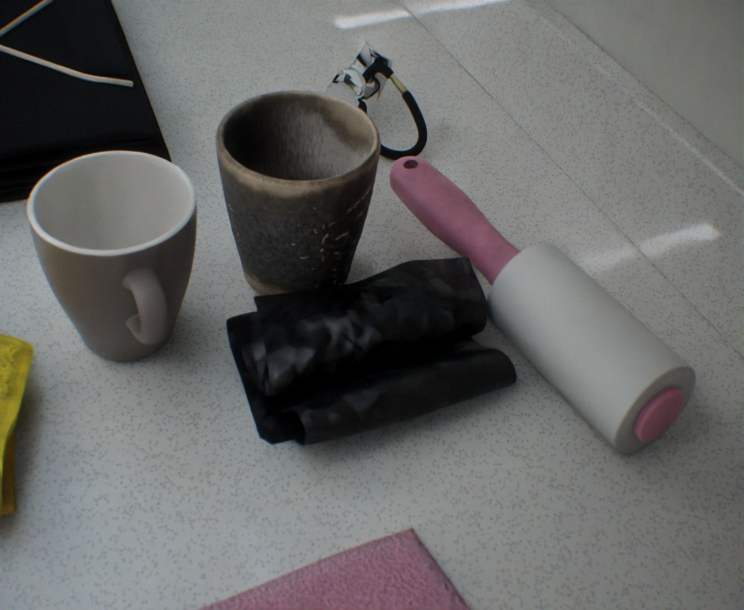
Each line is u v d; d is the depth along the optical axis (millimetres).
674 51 572
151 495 462
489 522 462
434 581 432
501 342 549
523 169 670
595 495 477
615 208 625
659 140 573
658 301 581
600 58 617
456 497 471
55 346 527
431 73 755
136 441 485
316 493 468
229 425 495
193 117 693
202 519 454
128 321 488
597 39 634
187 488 466
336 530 454
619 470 488
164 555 440
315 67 752
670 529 465
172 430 491
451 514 464
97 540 443
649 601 437
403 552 441
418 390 487
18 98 633
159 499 461
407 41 789
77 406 499
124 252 458
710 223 549
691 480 486
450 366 503
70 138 605
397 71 754
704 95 557
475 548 451
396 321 509
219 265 582
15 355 489
